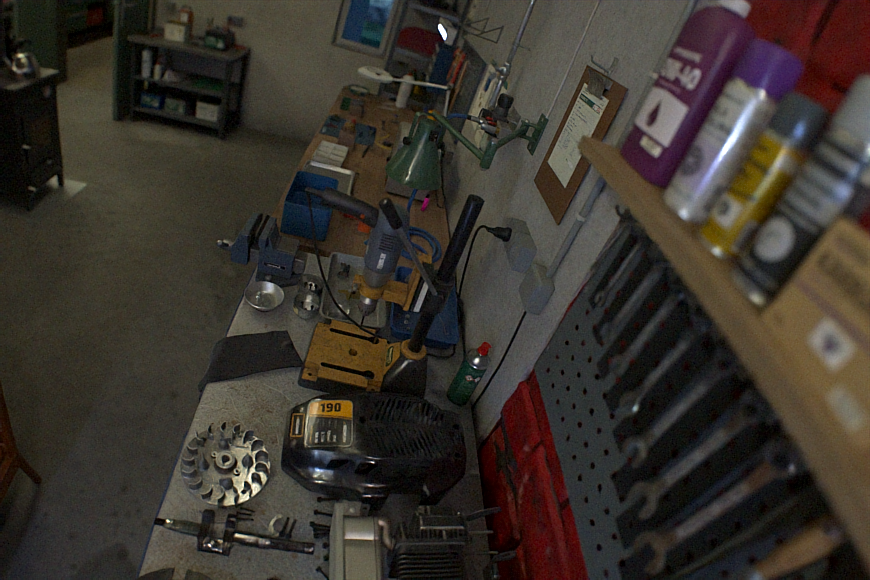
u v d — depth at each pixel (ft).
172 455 5.223
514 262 3.506
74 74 13.147
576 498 2.114
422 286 3.195
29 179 7.169
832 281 0.825
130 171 9.777
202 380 3.186
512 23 5.661
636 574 1.571
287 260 4.169
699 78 1.477
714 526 1.311
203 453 2.659
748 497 1.225
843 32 1.233
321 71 12.976
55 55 11.379
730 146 1.325
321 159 6.611
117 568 3.898
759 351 0.906
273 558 2.353
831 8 1.318
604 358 2.213
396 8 12.231
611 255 2.364
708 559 1.285
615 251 2.335
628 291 2.150
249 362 3.428
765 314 0.993
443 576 2.112
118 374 5.785
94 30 17.699
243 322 3.746
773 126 1.112
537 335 3.130
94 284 6.841
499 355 3.694
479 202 2.878
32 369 5.213
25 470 3.868
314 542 2.521
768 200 1.167
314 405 3.019
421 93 11.607
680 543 1.424
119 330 6.364
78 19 15.617
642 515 1.496
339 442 2.802
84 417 5.073
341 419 2.942
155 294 7.221
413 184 3.831
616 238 2.179
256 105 13.411
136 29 10.902
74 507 4.177
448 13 10.118
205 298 7.593
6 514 3.720
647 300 1.995
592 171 2.879
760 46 1.185
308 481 2.724
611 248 2.378
